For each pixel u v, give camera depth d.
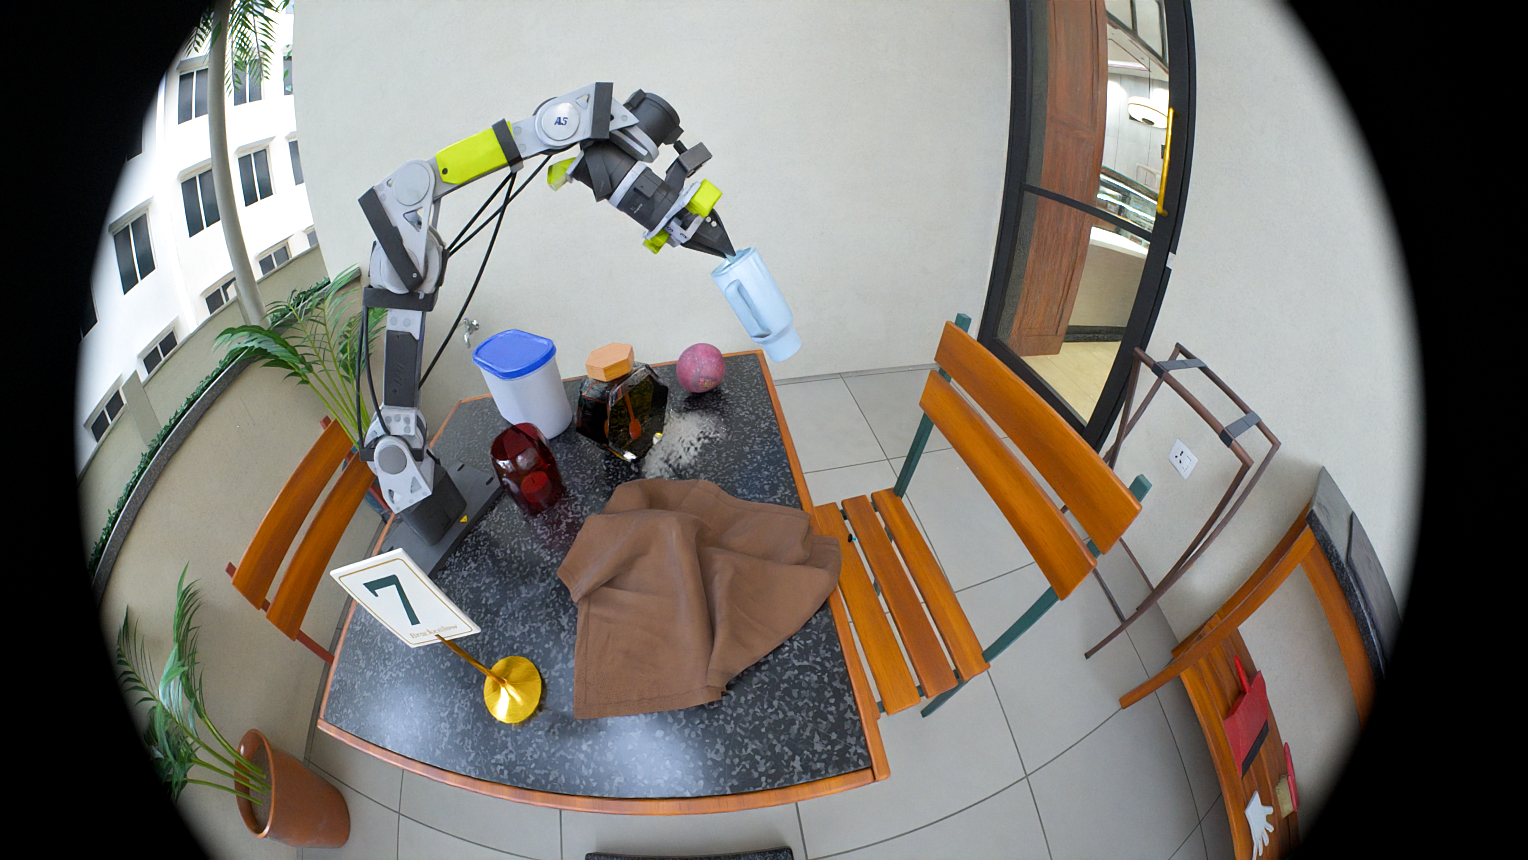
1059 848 0.412
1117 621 0.847
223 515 0.425
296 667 0.599
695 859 0.540
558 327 1.652
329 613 0.877
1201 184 0.465
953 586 1.084
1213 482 0.630
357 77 0.639
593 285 1.568
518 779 0.206
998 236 1.600
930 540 1.224
